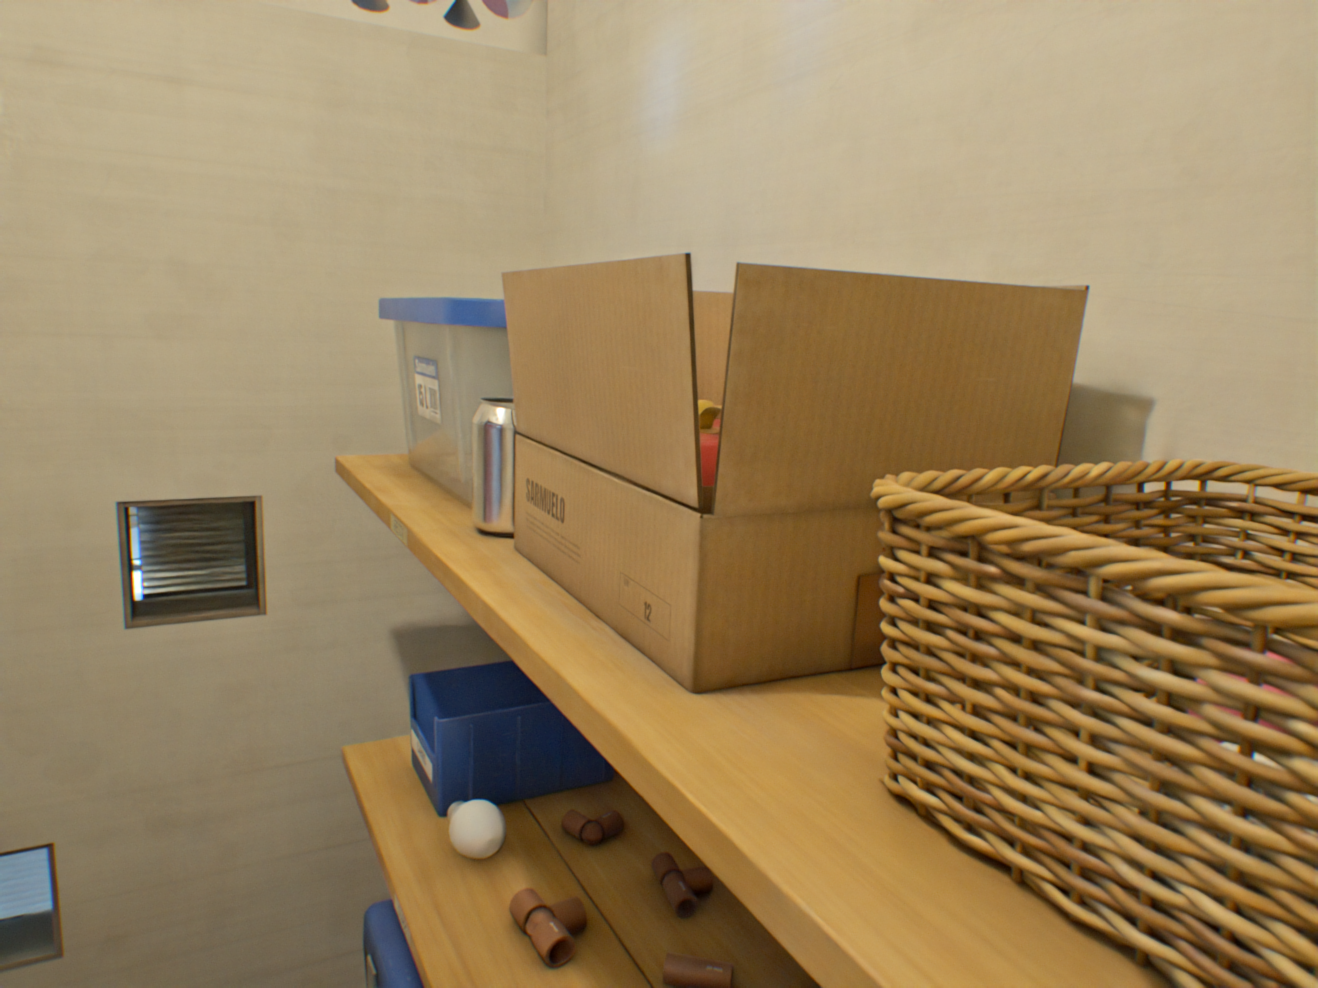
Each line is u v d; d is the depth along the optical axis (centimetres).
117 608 126.5
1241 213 50.4
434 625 148.6
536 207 143.7
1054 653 27.7
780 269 42.1
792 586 47.1
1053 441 53.2
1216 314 51.9
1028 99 62.4
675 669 47.0
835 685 47.8
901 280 45.2
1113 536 43.1
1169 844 25.1
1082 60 58.6
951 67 68.4
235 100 121.8
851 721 43.5
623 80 117.1
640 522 50.2
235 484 130.6
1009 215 64.3
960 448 50.1
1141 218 55.6
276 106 124.2
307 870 146.2
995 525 28.7
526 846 101.2
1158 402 55.2
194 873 138.0
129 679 128.8
